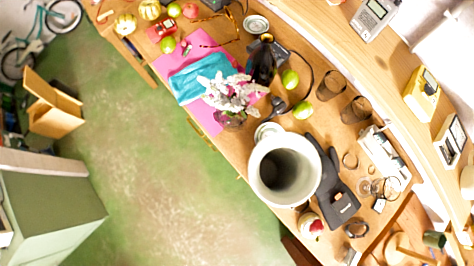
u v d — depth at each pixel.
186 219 1.415
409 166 0.555
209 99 0.446
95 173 1.485
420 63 0.329
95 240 1.362
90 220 1.160
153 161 1.506
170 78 0.643
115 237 1.375
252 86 0.395
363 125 0.628
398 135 0.554
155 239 1.380
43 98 1.041
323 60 0.627
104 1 0.902
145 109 1.595
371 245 0.601
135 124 1.569
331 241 0.551
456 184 0.271
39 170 0.933
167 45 0.636
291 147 0.339
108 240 1.367
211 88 0.428
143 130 1.558
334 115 0.635
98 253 1.337
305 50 0.668
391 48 0.334
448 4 0.193
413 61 0.329
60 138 1.552
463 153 0.284
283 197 0.310
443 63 0.282
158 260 1.343
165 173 1.487
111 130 1.561
